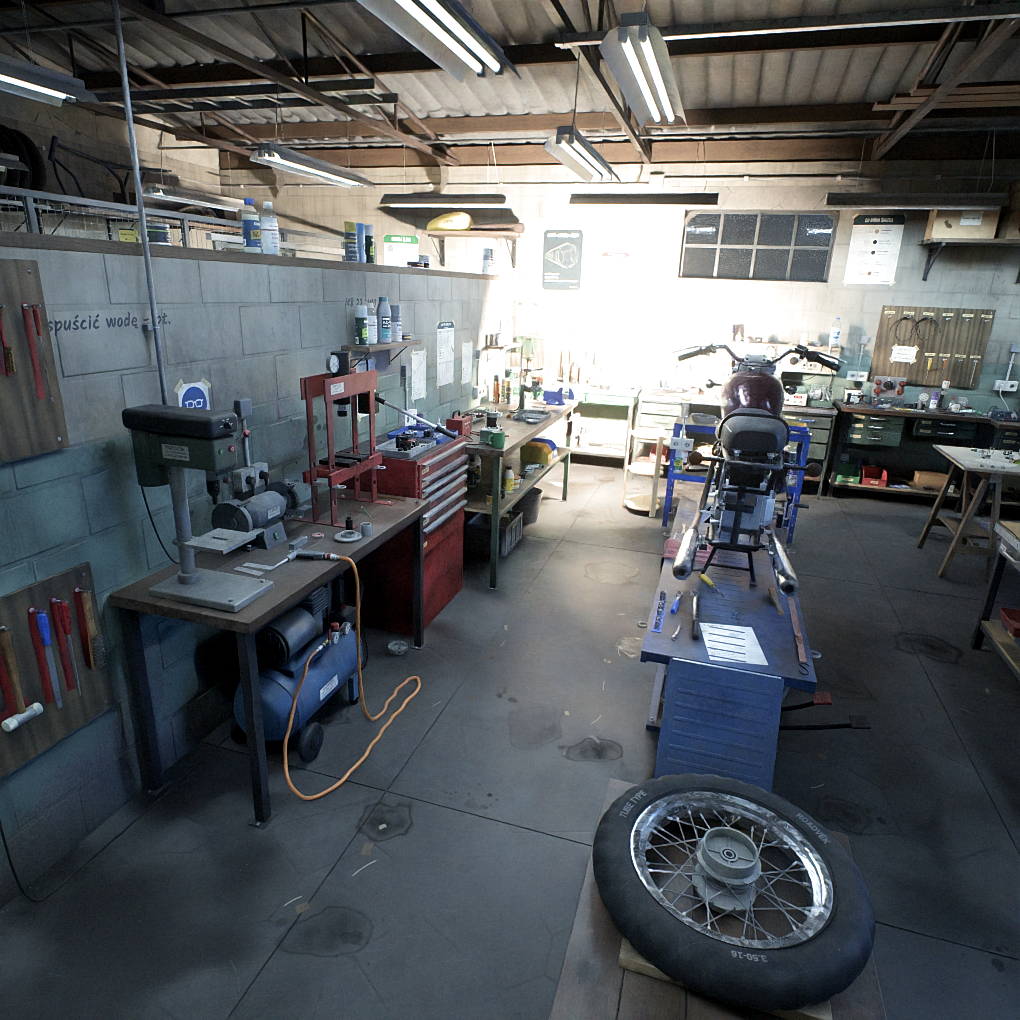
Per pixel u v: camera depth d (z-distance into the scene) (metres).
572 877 2.189
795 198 6.284
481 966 1.891
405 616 3.625
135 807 2.408
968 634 3.908
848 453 6.793
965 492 5.040
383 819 2.395
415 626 3.503
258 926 1.983
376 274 3.628
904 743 2.919
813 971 1.261
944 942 2.015
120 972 1.838
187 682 2.641
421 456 3.419
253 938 1.946
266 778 2.326
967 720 3.097
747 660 2.516
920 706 3.191
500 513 4.153
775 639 2.681
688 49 4.659
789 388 3.493
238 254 2.604
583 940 1.430
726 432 2.610
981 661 3.616
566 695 3.171
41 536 1.977
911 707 3.181
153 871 2.152
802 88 5.284
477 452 4.001
